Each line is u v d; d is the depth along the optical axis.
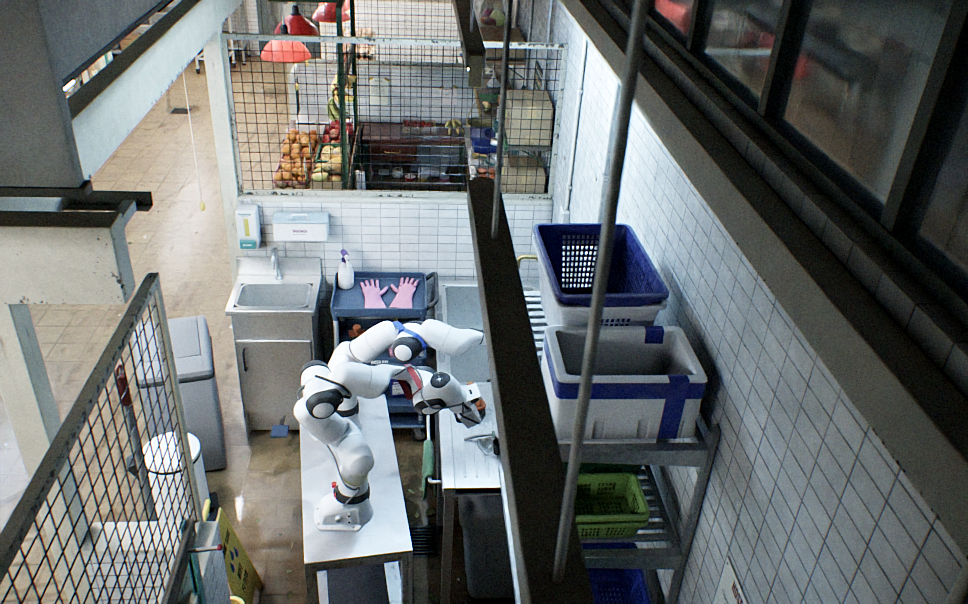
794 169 1.644
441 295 4.280
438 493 3.882
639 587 2.413
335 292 4.229
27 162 1.615
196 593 2.079
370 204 4.203
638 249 2.336
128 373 4.982
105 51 2.559
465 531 3.397
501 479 2.916
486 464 3.198
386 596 3.367
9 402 1.929
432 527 4.034
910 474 1.090
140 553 2.200
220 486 4.206
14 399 1.925
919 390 1.101
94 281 1.678
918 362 1.159
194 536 2.005
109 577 2.245
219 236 6.573
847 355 1.248
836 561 1.422
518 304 1.206
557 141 4.129
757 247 1.574
